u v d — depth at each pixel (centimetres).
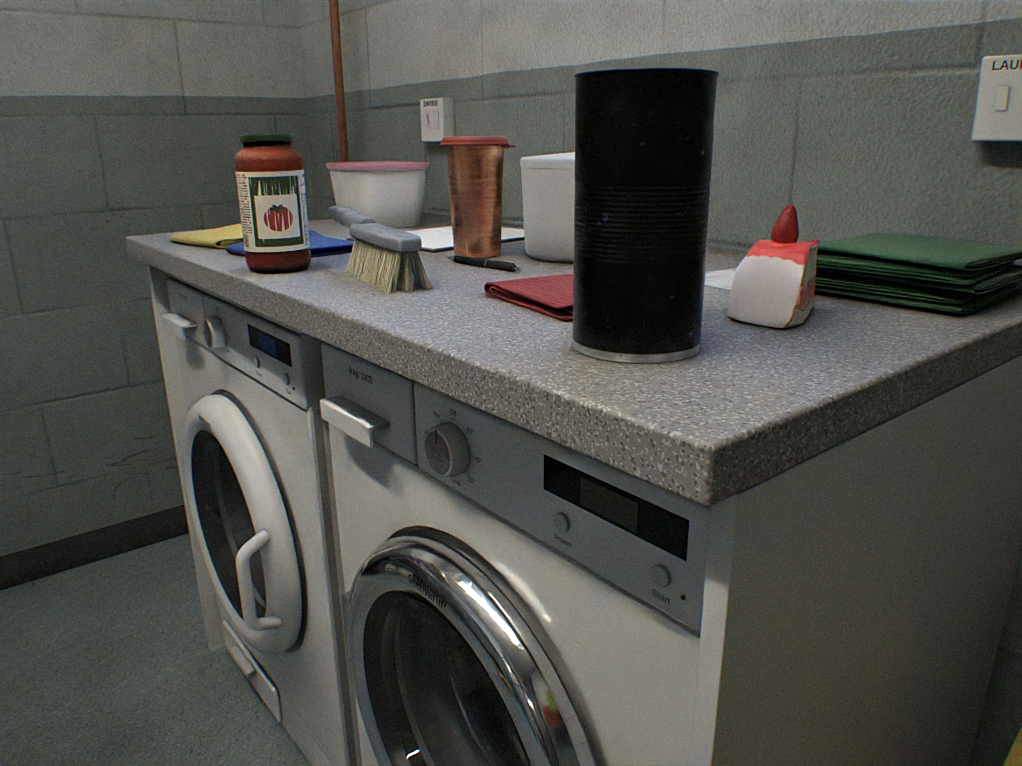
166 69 184.2
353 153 192.3
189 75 187.8
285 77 202.9
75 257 181.4
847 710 63.0
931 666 75.2
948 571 71.2
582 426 48.0
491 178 101.1
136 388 197.6
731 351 57.9
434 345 60.6
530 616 71.1
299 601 113.6
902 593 64.5
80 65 172.5
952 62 82.4
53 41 168.0
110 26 174.4
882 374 52.0
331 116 197.6
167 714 146.2
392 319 69.5
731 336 62.2
